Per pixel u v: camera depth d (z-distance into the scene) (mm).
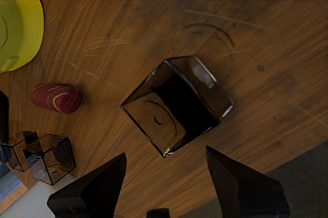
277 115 185
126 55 225
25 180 694
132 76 246
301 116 168
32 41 249
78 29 217
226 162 128
